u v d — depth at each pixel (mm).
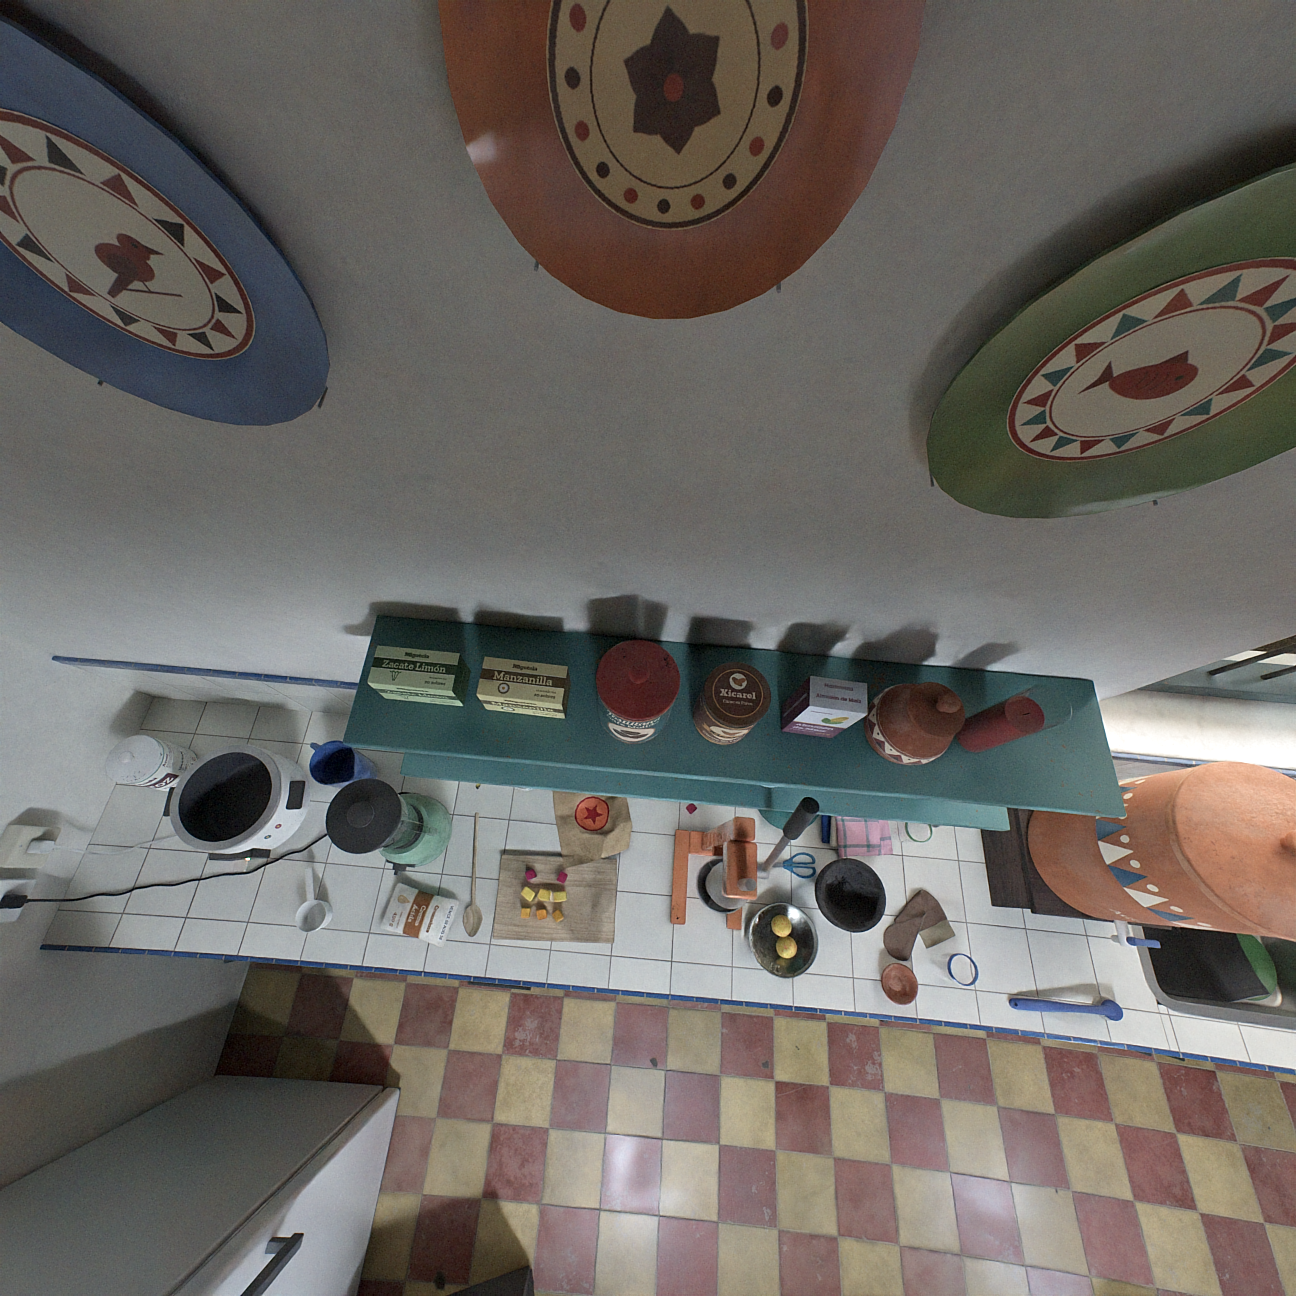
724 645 943
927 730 752
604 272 362
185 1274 1101
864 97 277
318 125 323
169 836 1456
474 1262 1863
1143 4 262
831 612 804
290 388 476
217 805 1432
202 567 841
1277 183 297
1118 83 284
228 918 1395
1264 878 970
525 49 277
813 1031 2121
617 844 1456
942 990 1386
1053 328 379
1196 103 290
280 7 284
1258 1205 2002
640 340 428
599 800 1526
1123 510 557
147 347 464
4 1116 1349
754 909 1439
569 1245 1883
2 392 544
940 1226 1936
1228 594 678
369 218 364
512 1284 1774
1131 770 1417
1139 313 371
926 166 315
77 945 1369
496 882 1444
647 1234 1899
